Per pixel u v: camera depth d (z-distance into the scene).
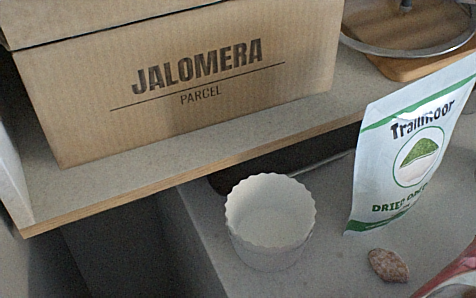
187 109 0.564
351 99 0.623
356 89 0.635
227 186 0.653
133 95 0.523
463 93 0.528
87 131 0.532
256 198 0.601
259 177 0.584
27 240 0.608
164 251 1.237
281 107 0.616
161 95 0.536
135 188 0.542
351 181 0.658
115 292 1.271
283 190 0.593
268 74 0.574
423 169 0.555
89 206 0.529
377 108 0.465
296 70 0.586
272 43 0.545
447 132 0.547
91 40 0.462
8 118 0.588
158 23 0.476
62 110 0.502
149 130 0.564
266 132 0.590
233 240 0.557
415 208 0.630
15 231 0.553
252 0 0.498
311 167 0.641
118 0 0.440
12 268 0.475
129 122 0.545
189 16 0.483
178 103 0.553
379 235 0.606
